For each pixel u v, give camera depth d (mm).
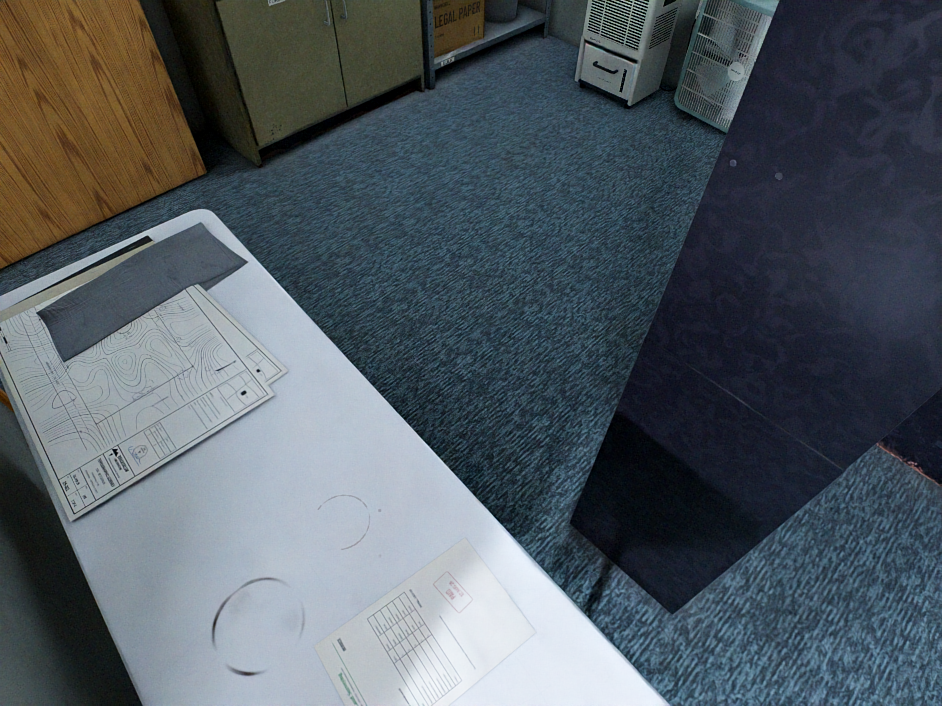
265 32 2087
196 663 628
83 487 751
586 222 2224
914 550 1433
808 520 1483
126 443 792
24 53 1716
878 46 461
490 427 1650
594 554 1425
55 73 1804
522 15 3149
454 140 2572
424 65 2785
